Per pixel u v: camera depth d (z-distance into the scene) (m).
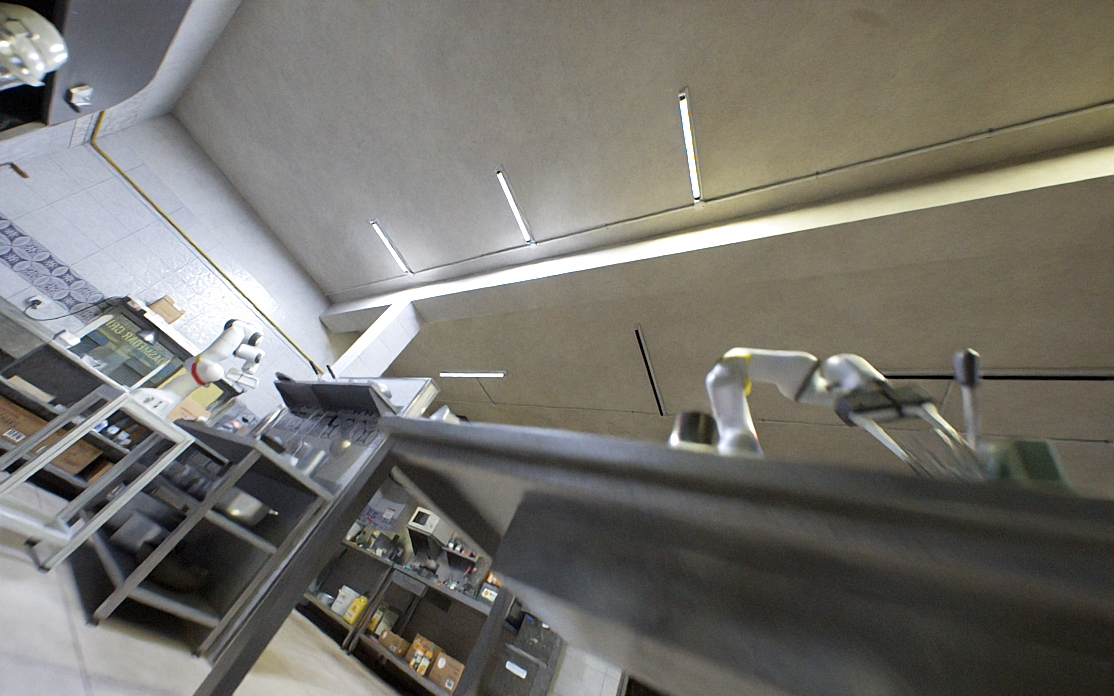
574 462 0.610
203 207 4.291
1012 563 0.336
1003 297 2.176
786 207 2.300
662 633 0.590
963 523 0.361
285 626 3.371
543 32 2.207
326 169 3.700
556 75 2.332
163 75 3.227
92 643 1.341
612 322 3.541
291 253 5.039
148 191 3.928
